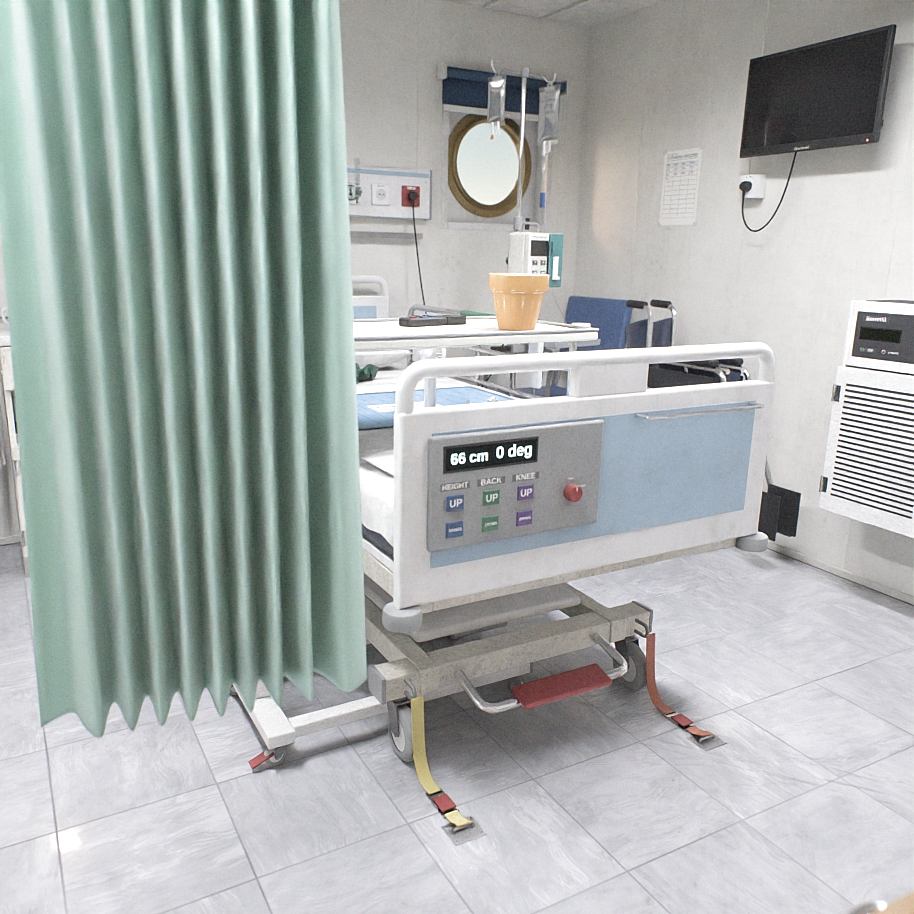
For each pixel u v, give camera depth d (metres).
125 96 1.094
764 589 2.811
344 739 1.903
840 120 2.647
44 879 1.479
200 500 1.263
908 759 1.883
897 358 2.444
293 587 1.332
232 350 1.165
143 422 1.154
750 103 2.939
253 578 1.338
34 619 1.215
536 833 1.612
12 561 2.922
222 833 1.596
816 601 2.724
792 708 2.078
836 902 1.464
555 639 1.982
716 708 2.068
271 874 1.495
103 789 1.719
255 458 1.288
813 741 1.940
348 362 1.242
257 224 1.144
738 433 1.782
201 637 1.345
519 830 1.619
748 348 1.743
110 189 1.141
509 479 1.490
